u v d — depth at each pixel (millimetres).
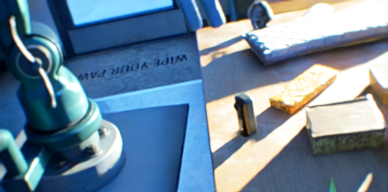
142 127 787
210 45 885
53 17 3164
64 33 3237
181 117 791
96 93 2787
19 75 579
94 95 2770
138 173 682
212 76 778
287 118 635
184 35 3307
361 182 507
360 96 649
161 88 2696
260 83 729
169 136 749
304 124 617
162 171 676
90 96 2768
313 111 587
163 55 3077
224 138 623
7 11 535
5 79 3244
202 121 2328
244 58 813
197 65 2859
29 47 563
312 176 530
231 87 735
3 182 574
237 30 923
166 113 811
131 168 696
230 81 752
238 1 3166
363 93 654
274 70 757
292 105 637
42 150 620
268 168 555
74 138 627
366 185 502
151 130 774
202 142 2177
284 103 643
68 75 640
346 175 521
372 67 653
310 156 560
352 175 519
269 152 580
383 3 910
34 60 563
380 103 626
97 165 648
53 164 660
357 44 782
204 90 743
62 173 638
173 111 813
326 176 525
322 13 851
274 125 627
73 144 631
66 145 627
